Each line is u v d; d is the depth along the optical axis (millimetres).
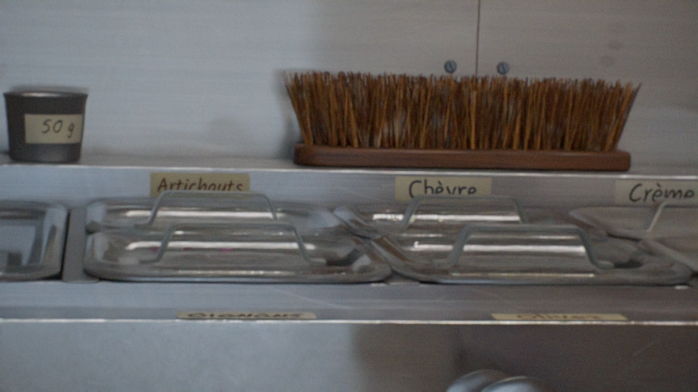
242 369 894
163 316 895
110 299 917
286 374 898
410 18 1360
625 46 1389
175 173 1251
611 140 1332
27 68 1320
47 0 1317
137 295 919
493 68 1375
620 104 1338
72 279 909
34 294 910
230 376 893
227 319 892
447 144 1314
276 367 897
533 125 1309
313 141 1312
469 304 946
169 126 1341
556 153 1313
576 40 1382
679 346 928
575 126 1313
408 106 1292
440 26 1364
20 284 909
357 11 1353
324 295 934
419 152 1295
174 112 1341
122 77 1332
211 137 1347
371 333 902
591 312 949
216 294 925
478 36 1370
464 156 1301
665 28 1392
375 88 1288
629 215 1271
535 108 1317
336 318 905
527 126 1303
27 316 883
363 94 1361
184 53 1337
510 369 916
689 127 1405
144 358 886
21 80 1321
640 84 1338
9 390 877
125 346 884
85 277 917
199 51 1338
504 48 1374
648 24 1390
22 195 1237
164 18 1331
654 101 1398
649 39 1391
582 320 923
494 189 1289
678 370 930
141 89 1335
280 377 898
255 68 1346
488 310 945
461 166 1302
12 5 1313
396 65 1363
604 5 1382
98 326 880
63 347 879
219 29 1339
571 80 1385
